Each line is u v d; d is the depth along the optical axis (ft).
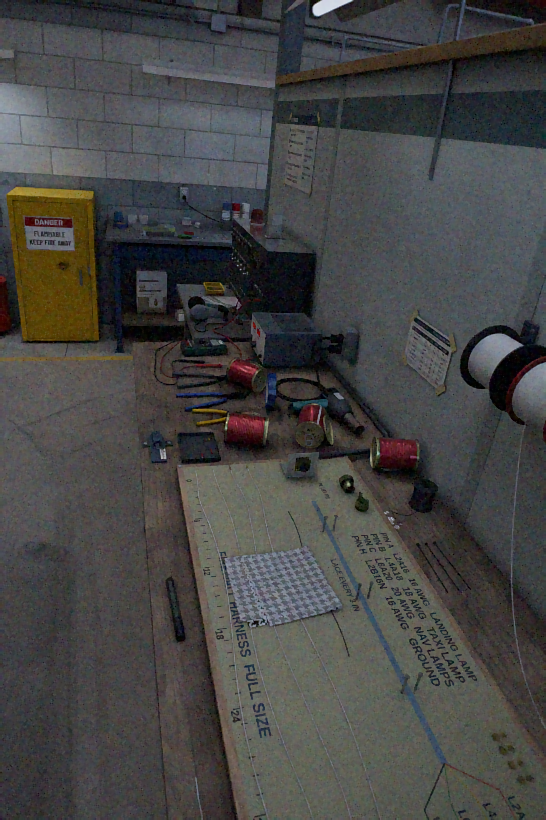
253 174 14.880
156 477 4.472
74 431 10.477
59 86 12.812
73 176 13.804
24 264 13.116
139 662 6.212
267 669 2.922
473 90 3.971
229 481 4.421
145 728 5.538
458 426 4.323
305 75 7.330
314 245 7.414
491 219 3.842
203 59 13.290
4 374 12.329
